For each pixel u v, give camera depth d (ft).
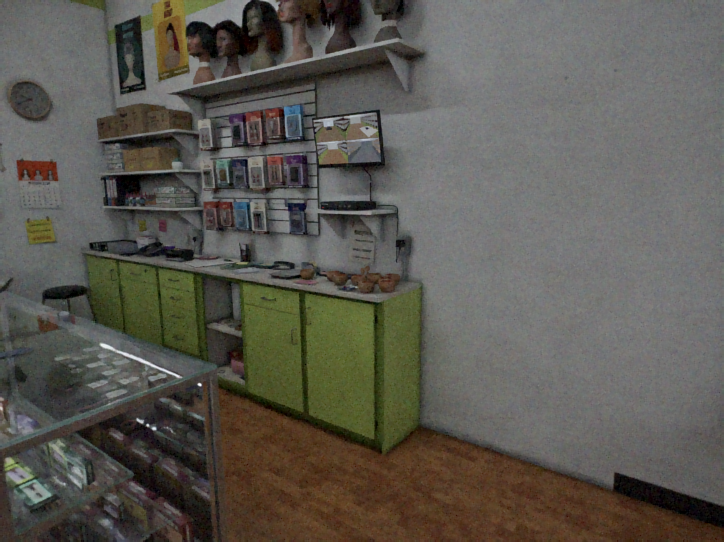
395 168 8.900
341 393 8.670
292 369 9.385
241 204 11.125
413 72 8.383
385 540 6.403
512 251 7.786
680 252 6.395
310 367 9.065
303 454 8.480
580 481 7.629
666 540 6.351
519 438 8.201
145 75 13.414
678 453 6.766
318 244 10.371
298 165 9.855
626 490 7.254
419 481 7.672
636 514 6.855
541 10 6.986
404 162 8.764
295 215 10.114
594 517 6.802
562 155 7.107
